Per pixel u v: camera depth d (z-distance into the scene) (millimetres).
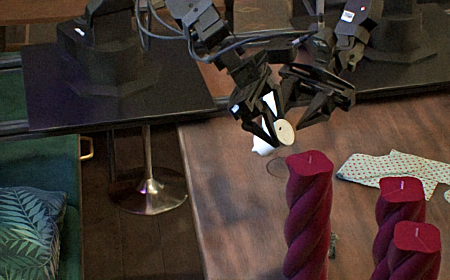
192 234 3042
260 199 1824
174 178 3276
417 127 2037
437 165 1911
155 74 2140
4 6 3314
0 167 2477
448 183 1860
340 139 2000
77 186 2437
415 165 1908
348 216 1777
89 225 3085
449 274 1638
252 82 1703
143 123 2046
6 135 1996
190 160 1938
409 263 1365
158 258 2944
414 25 2202
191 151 1966
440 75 2146
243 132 2026
